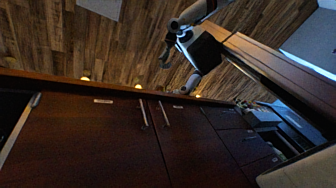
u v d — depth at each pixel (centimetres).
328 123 49.4
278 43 347.1
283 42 351.3
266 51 60.5
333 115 39.7
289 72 51.2
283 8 270.3
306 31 315.8
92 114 45.8
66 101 44.9
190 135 61.5
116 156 39.1
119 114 51.3
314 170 27.7
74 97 47.6
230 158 62.5
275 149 123.6
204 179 47.3
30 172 28.4
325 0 271.4
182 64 282.0
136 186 35.7
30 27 156.7
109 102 53.5
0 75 38.2
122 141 43.5
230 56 82.0
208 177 48.7
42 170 29.5
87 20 171.0
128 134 46.5
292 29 326.9
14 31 154.3
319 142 153.8
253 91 504.5
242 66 75.3
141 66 249.1
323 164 26.8
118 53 216.4
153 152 45.8
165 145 50.5
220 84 389.0
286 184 32.2
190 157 51.8
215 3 56.4
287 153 126.9
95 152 37.2
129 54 223.8
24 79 41.2
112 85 57.2
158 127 55.8
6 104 42.9
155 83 293.7
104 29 185.0
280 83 51.8
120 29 192.1
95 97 52.1
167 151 48.8
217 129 76.6
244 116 109.8
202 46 79.4
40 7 147.8
